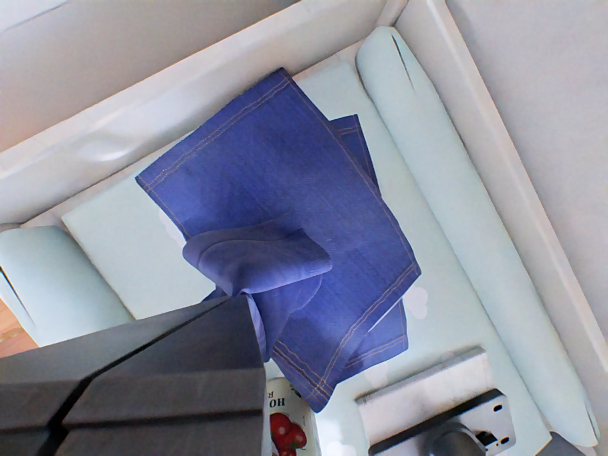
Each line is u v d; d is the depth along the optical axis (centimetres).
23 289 17.0
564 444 31.0
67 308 17.8
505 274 23.9
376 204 24.0
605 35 15.5
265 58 20.2
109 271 20.7
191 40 26.9
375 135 24.3
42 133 16.0
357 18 22.5
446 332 26.6
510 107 23.1
